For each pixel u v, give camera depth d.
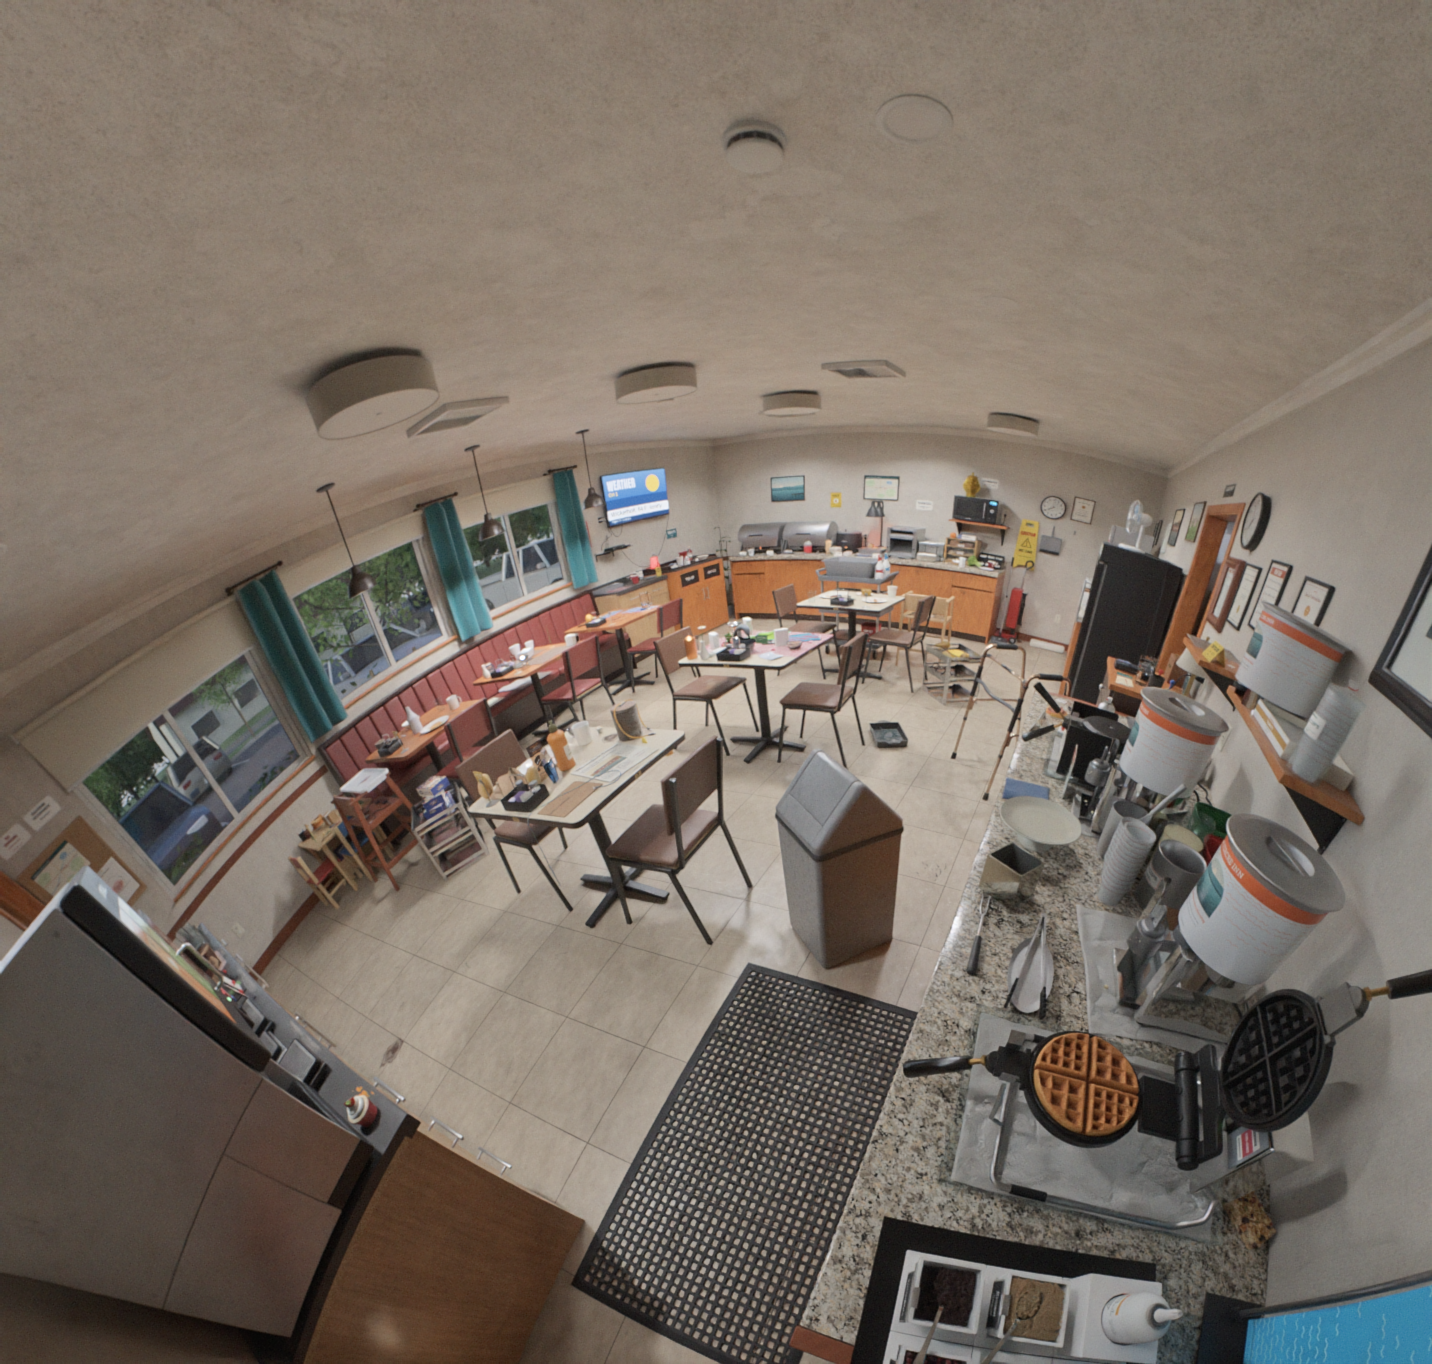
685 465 3.444
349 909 2.414
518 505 2.240
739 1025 2.028
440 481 1.479
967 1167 0.823
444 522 1.728
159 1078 0.278
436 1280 0.951
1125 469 2.909
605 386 1.048
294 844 2.104
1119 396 1.187
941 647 3.498
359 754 2.292
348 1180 0.682
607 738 1.911
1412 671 0.485
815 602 3.325
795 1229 1.629
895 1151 0.841
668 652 2.641
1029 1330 0.601
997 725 3.589
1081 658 2.989
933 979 1.027
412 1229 0.866
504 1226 1.191
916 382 1.566
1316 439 0.522
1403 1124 0.524
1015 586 4.608
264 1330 0.456
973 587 4.348
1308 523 0.731
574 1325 1.410
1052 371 1.074
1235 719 1.406
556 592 3.263
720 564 4.515
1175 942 0.919
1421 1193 0.454
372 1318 0.745
